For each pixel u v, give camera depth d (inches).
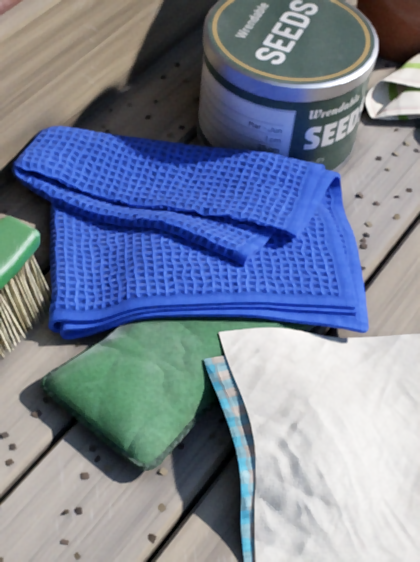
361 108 30.48
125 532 22.96
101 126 31.88
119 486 23.71
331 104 28.76
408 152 32.09
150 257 26.83
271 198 28.08
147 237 27.45
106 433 23.92
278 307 26.09
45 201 29.57
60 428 24.74
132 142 29.84
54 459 24.05
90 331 26.05
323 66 28.57
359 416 24.37
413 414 25.48
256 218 27.36
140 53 32.99
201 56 34.56
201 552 22.78
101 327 25.95
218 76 29.05
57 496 23.43
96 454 24.22
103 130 31.76
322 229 28.12
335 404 24.14
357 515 23.20
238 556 22.78
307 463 23.07
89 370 24.73
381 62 35.05
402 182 31.17
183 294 25.93
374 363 26.43
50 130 29.80
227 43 28.96
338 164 31.10
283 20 29.88
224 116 29.70
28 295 26.18
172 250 27.02
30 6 27.56
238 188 28.47
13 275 25.04
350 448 23.54
